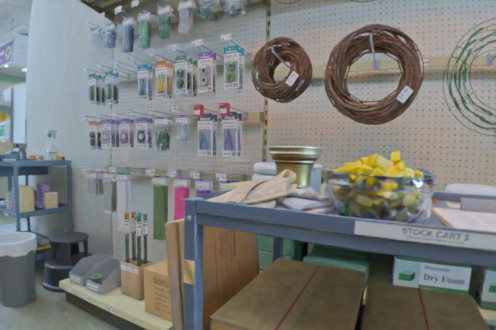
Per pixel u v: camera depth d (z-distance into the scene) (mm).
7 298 1621
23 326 1457
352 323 557
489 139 1061
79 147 2345
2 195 4511
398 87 968
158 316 1435
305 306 625
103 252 2269
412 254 365
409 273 927
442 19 1148
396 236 371
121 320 1532
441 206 655
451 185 926
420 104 1174
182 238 631
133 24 1662
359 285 733
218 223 500
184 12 1452
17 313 1575
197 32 1667
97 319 1623
